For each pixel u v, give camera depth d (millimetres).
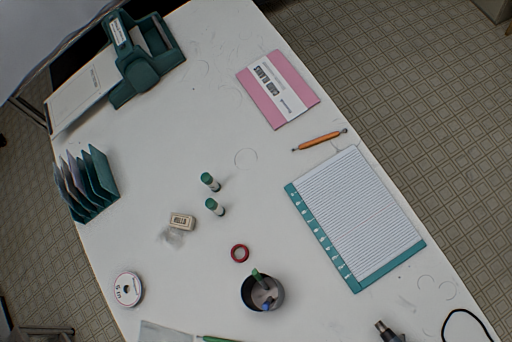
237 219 983
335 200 983
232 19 1107
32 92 1950
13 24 816
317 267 959
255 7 1115
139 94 1061
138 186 1004
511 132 1836
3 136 1836
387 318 935
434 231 1745
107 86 990
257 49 1081
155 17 1051
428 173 1796
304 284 952
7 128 1905
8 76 981
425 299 942
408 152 1816
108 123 1045
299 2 2000
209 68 1071
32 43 966
